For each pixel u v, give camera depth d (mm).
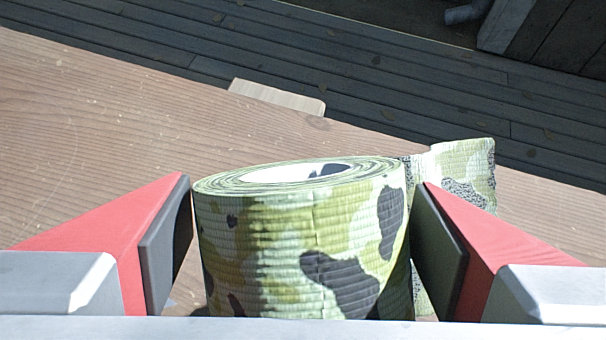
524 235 78
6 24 1457
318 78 1463
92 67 289
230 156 254
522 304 56
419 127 1365
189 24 1575
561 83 1592
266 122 275
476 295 71
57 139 248
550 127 1433
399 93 1460
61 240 68
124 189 232
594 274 62
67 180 231
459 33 1729
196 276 205
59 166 236
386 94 1449
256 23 1626
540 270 62
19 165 234
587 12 1442
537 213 252
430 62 1590
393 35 1675
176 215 88
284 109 284
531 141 1380
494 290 64
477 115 1432
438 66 1580
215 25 1596
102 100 271
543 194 262
